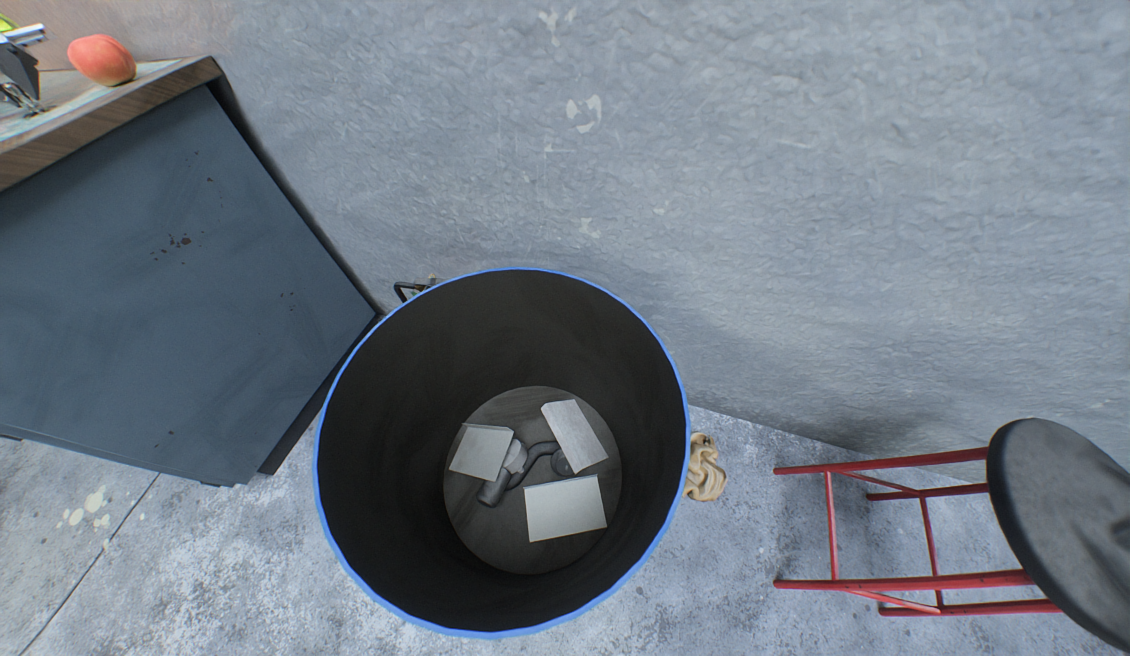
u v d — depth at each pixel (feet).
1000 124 0.939
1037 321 1.435
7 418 1.226
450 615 1.182
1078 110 0.808
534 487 2.976
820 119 1.164
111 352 1.624
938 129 1.036
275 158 2.293
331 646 2.282
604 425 3.335
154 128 1.550
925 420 2.427
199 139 1.785
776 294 1.935
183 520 2.711
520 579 2.293
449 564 1.973
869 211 1.368
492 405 3.440
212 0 1.385
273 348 2.689
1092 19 0.666
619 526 2.245
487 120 1.605
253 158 2.133
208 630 2.256
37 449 2.961
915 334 1.808
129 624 2.201
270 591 2.460
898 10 0.836
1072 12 0.671
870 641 2.307
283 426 2.962
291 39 1.493
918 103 1.003
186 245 1.890
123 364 1.695
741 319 2.208
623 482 2.931
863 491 2.990
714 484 2.913
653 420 2.030
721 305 2.162
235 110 1.995
